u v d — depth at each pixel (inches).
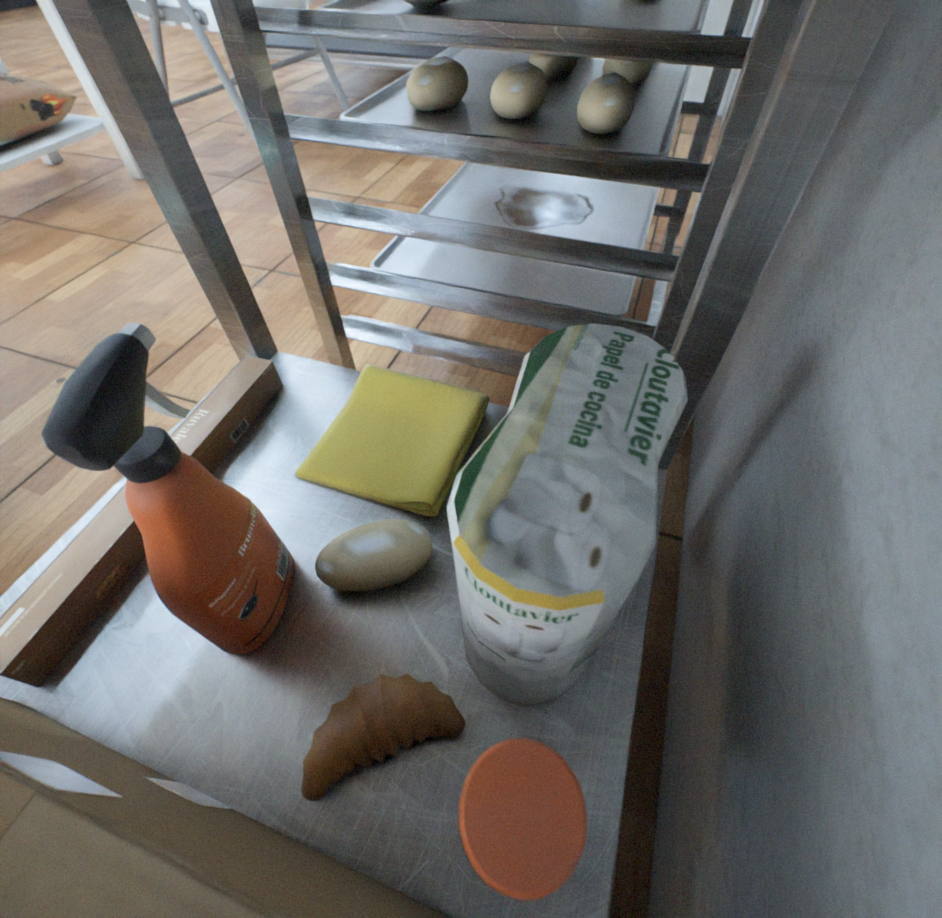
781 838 11.16
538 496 10.23
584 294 27.93
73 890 7.12
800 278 19.98
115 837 7.51
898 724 8.62
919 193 12.60
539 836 7.49
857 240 15.55
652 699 22.90
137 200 58.05
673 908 16.01
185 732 15.27
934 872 7.20
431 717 14.58
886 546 10.21
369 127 22.61
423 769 14.61
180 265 48.41
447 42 18.03
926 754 7.88
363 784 14.38
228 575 14.10
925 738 7.98
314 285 27.85
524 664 12.02
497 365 30.04
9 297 44.92
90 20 15.27
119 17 15.81
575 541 9.54
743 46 16.39
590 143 21.83
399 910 10.71
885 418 11.46
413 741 14.78
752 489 19.03
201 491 13.03
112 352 10.62
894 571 9.77
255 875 8.49
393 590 18.24
